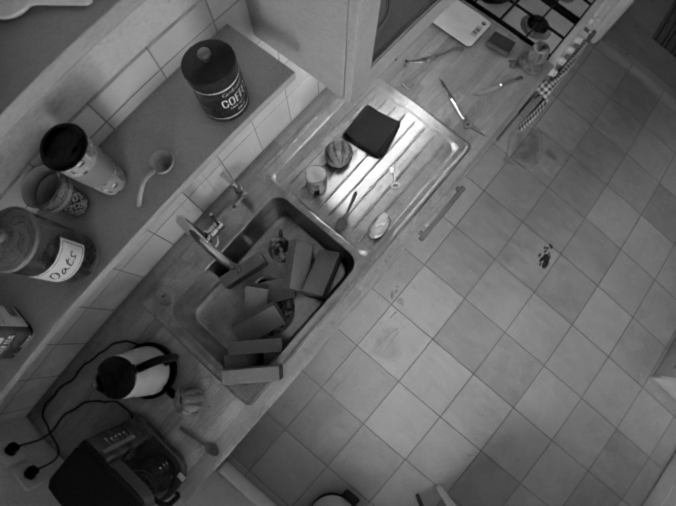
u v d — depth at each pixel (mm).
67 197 609
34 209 680
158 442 1103
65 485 818
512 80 1372
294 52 803
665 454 1941
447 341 2078
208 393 1170
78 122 637
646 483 1913
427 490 1930
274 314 1261
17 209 514
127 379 965
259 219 1324
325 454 1968
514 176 2258
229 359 1185
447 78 1377
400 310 2110
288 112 1276
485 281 2139
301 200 1292
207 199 1240
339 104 1353
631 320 2093
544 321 2096
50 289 660
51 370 1114
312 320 1211
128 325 1209
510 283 2137
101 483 821
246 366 1176
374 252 1251
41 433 1140
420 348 2071
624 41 2465
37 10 357
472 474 1943
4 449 958
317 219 1272
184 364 1187
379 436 1985
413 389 2031
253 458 1963
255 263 1341
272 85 736
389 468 1953
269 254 1342
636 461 1939
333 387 2034
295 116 1340
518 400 2015
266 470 1952
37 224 515
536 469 1943
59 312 653
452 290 2130
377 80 1372
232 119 716
